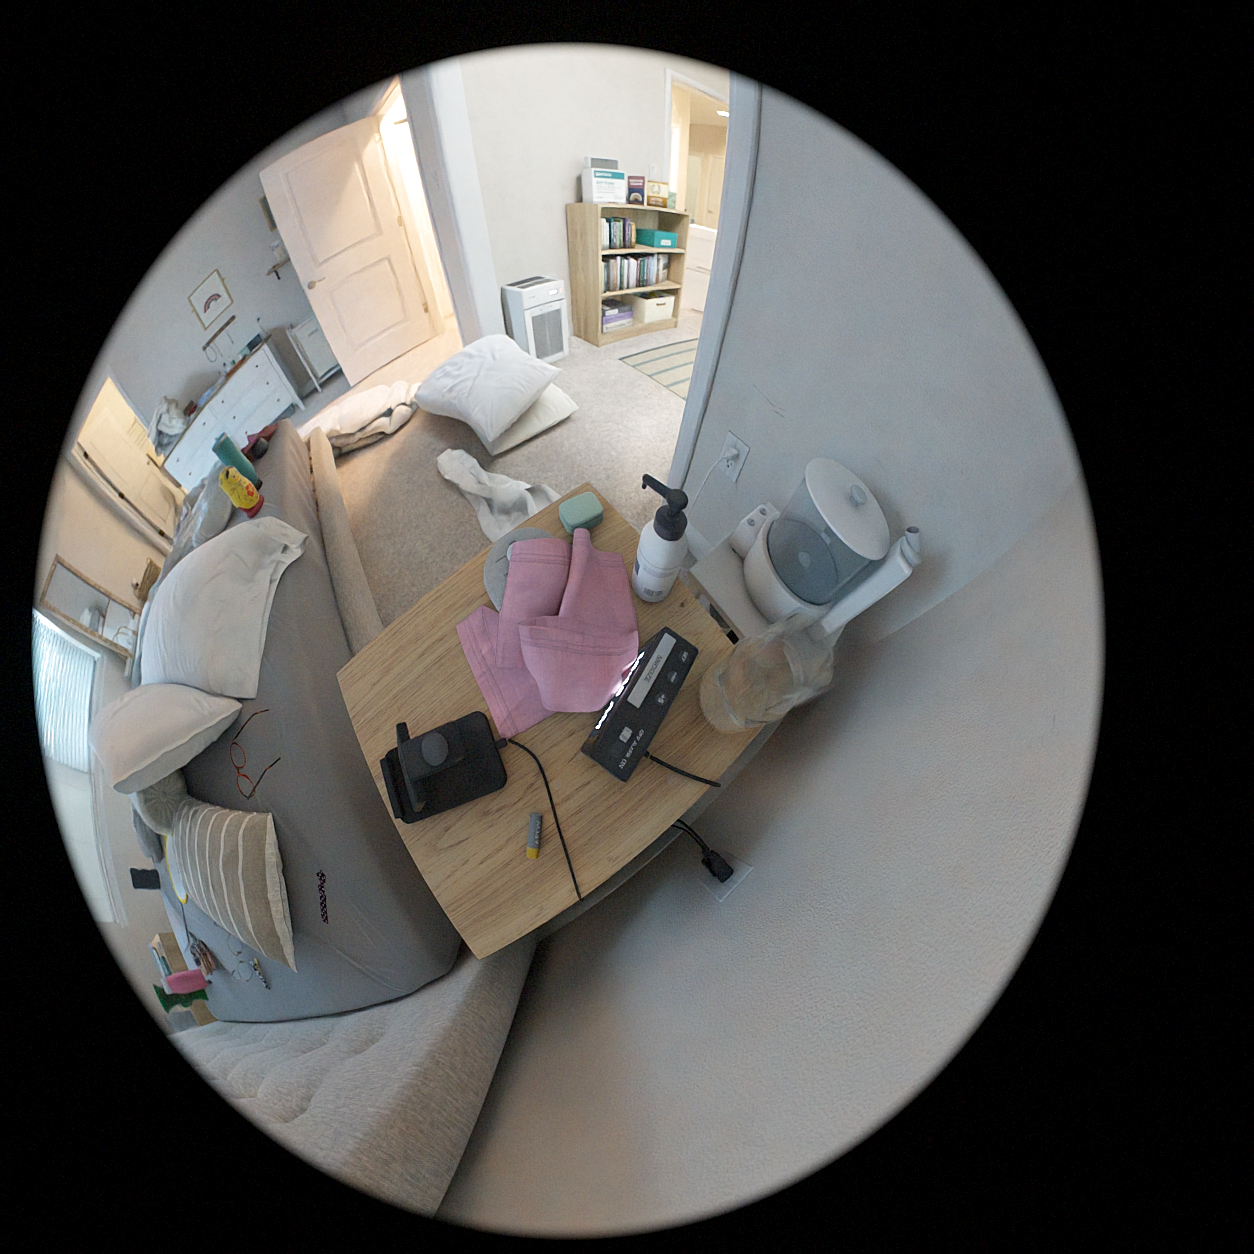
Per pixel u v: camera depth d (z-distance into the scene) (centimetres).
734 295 37.4
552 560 37.3
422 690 39.9
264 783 42.3
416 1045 17.1
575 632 37.3
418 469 127.1
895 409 25.9
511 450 125.7
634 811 34.1
